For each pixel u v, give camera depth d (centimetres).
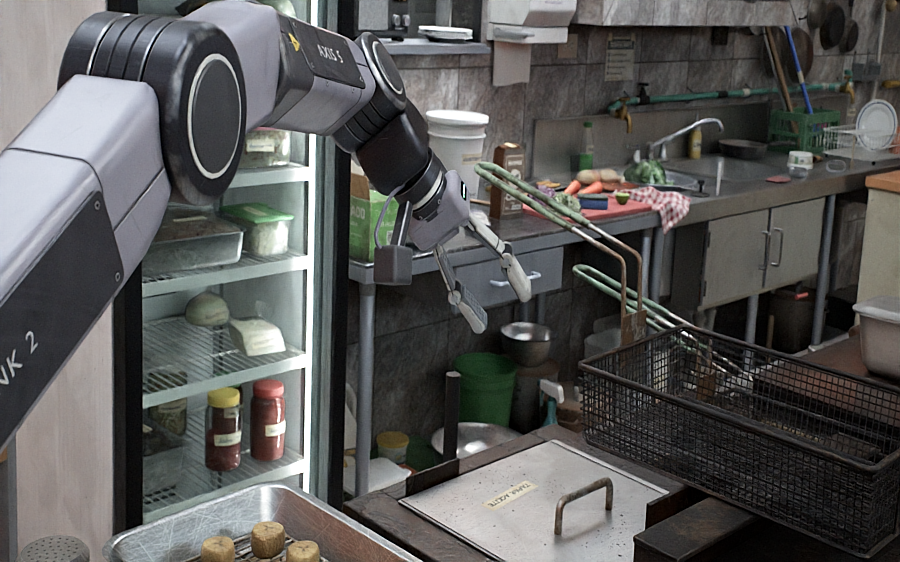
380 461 318.0
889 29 606.4
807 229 446.3
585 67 428.4
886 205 456.4
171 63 58.2
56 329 51.7
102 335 237.3
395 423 383.3
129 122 56.1
